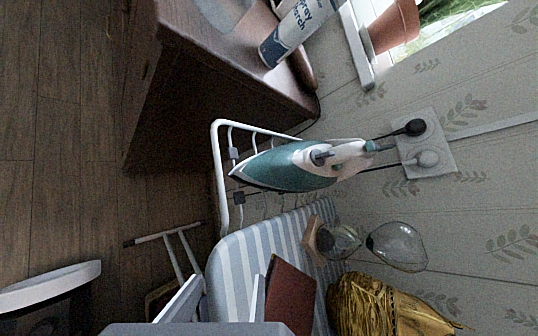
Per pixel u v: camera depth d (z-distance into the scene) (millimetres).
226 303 148
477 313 306
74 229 597
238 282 161
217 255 154
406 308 203
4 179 517
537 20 260
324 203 362
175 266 656
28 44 623
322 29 510
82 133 673
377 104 412
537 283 263
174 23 180
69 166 625
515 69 274
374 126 417
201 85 288
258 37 320
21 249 510
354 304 224
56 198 584
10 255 494
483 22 296
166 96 298
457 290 323
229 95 331
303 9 240
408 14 345
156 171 811
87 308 473
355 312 218
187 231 881
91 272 506
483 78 297
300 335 193
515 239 277
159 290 686
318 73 522
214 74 269
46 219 557
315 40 528
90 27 782
